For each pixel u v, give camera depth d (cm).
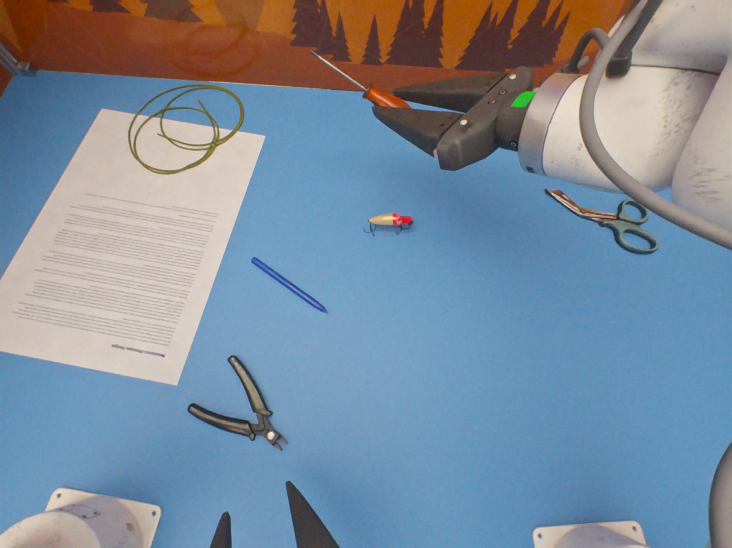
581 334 51.0
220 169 59.4
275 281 52.5
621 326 51.6
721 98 17.4
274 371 47.9
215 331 49.6
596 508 43.2
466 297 52.5
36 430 44.5
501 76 34.7
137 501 41.8
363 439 45.2
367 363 48.6
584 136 17.3
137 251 53.6
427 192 59.0
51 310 50.0
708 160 17.8
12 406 45.4
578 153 25.6
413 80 63.9
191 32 57.9
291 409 46.2
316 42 58.3
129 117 62.8
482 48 57.7
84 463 43.3
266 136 62.2
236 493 42.6
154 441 44.4
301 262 53.8
